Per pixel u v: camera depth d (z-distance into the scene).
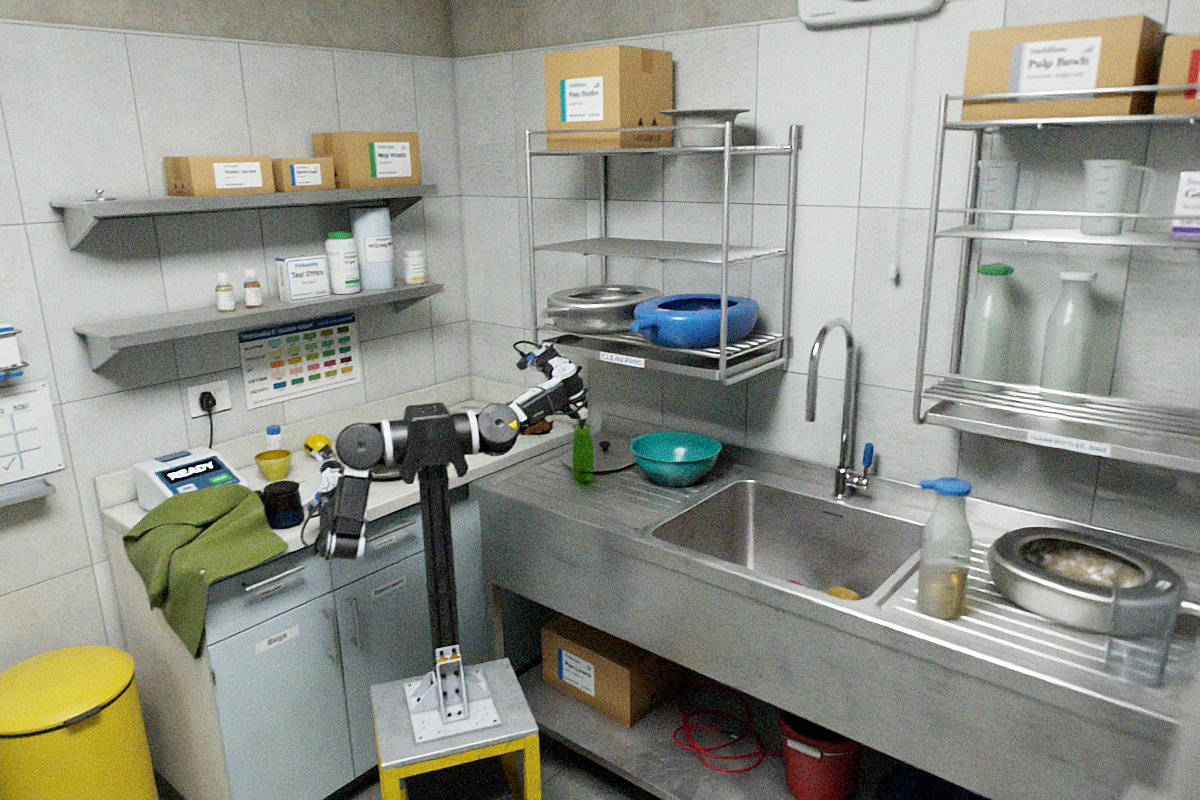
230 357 2.501
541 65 2.688
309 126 2.572
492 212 2.974
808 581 2.344
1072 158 1.815
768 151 2.099
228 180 2.219
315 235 2.647
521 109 2.782
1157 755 1.409
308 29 2.530
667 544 2.023
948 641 1.605
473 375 3.233
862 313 2.191
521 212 2.885
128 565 2.235
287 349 2.632
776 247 2.306
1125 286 1.806
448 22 2.910
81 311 2.178
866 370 2.218
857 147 2.105
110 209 1.988
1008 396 1.855
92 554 2.295
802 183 2.217
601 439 2.782
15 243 2.044
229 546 2.033
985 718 1.588
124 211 2.012
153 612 2.193
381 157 2.549
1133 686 1.476
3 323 2.034
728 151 1.959
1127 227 1.779
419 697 2.128
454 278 3.101
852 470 2.298
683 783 2.243
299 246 2.612
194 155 2.329
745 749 2.366
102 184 2.168
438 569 2.007
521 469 2.523
